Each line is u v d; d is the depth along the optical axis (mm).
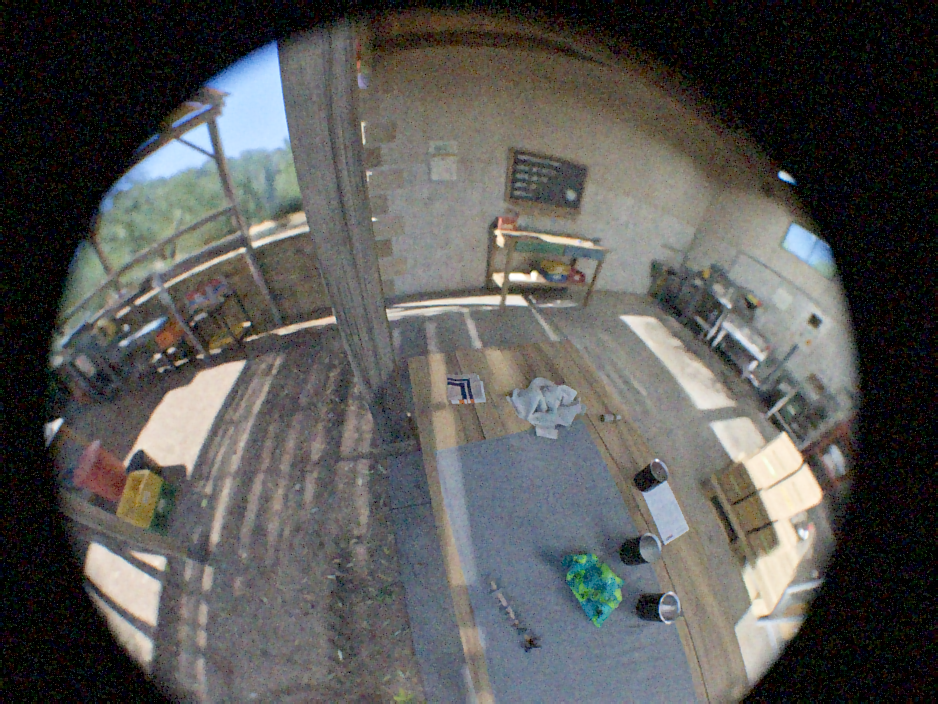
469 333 2394
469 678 750
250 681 574
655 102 1043
